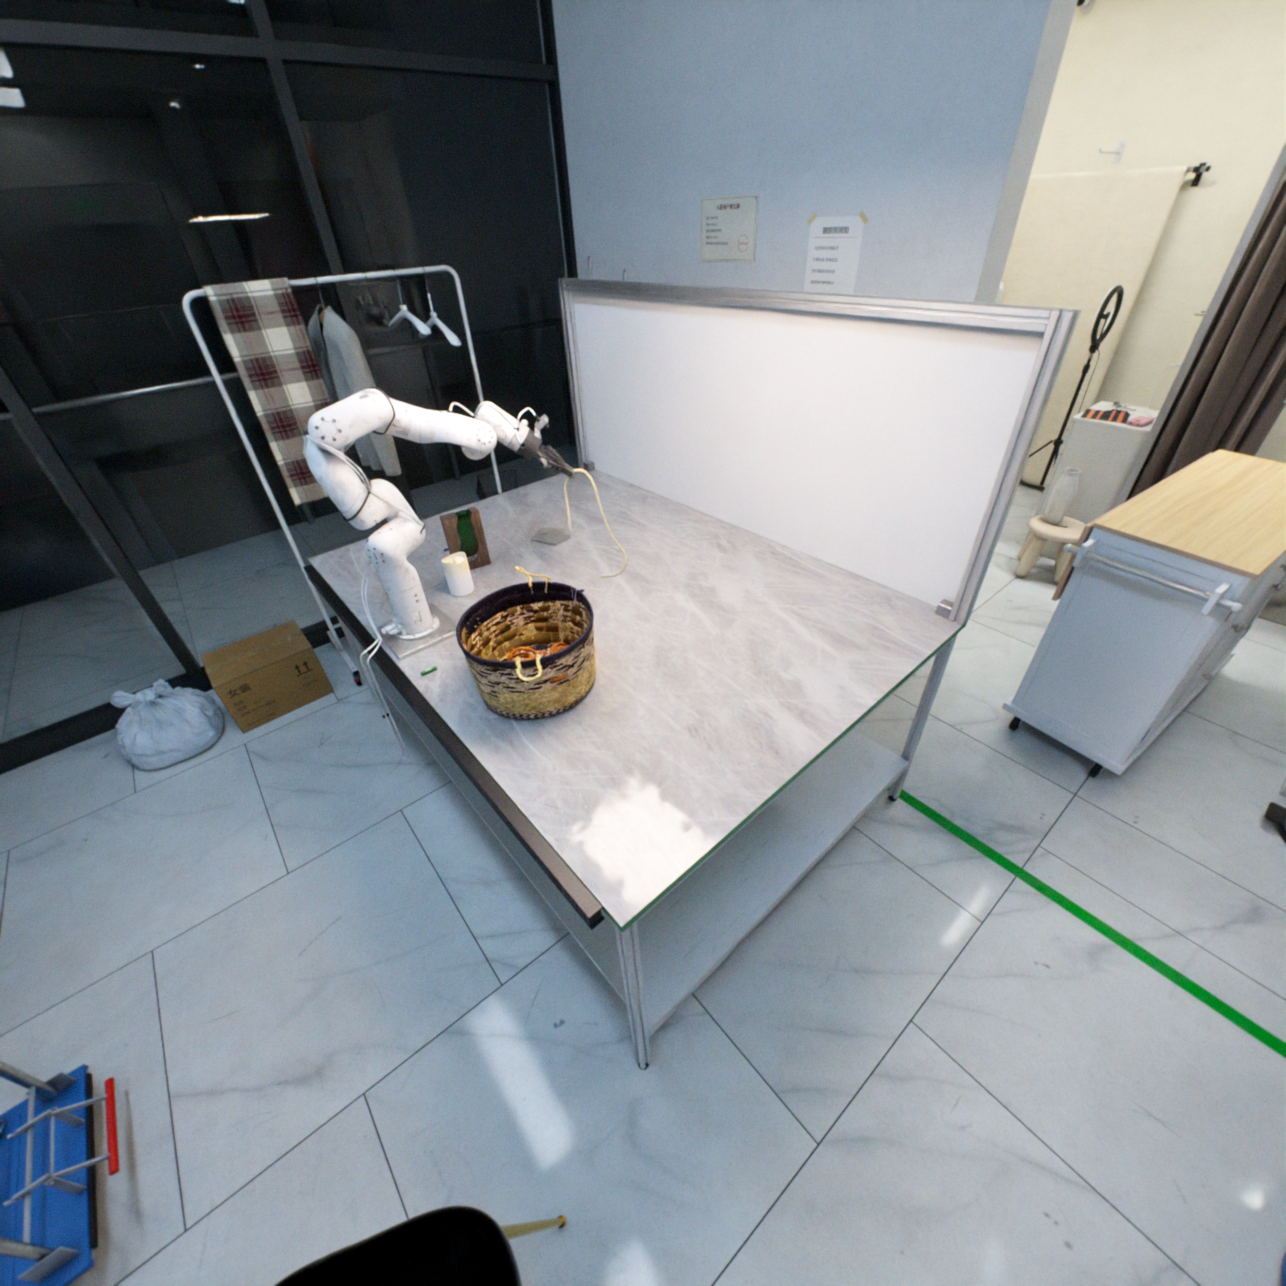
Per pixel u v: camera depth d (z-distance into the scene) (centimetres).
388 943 173.4
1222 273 308.5
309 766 232.5
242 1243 121.7
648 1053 139.9
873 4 155.2
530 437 155.0
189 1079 146.6
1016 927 168.8
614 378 228.6
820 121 178.4
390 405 133.2
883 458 157.8
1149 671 182.3
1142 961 159.3
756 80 188.1
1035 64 136.1
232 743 244.9
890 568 171.0
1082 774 212.2
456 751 128.2
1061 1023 148.4
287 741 244.5
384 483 147.4
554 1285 115.2
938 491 150.2
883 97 162.8
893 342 142.7
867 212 179.0
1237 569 154.3
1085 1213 119.7
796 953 166.0
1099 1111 133.4
